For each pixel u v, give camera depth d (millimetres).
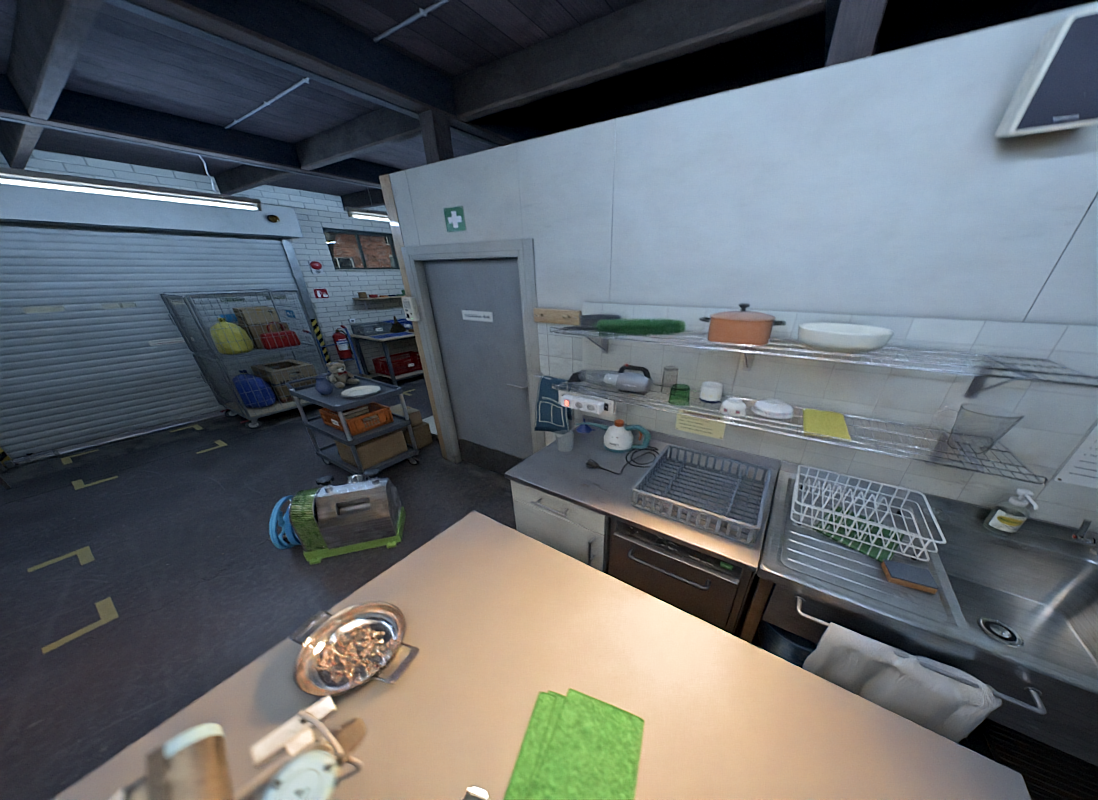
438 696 753
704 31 1184
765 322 1098
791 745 672
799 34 1422
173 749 413
